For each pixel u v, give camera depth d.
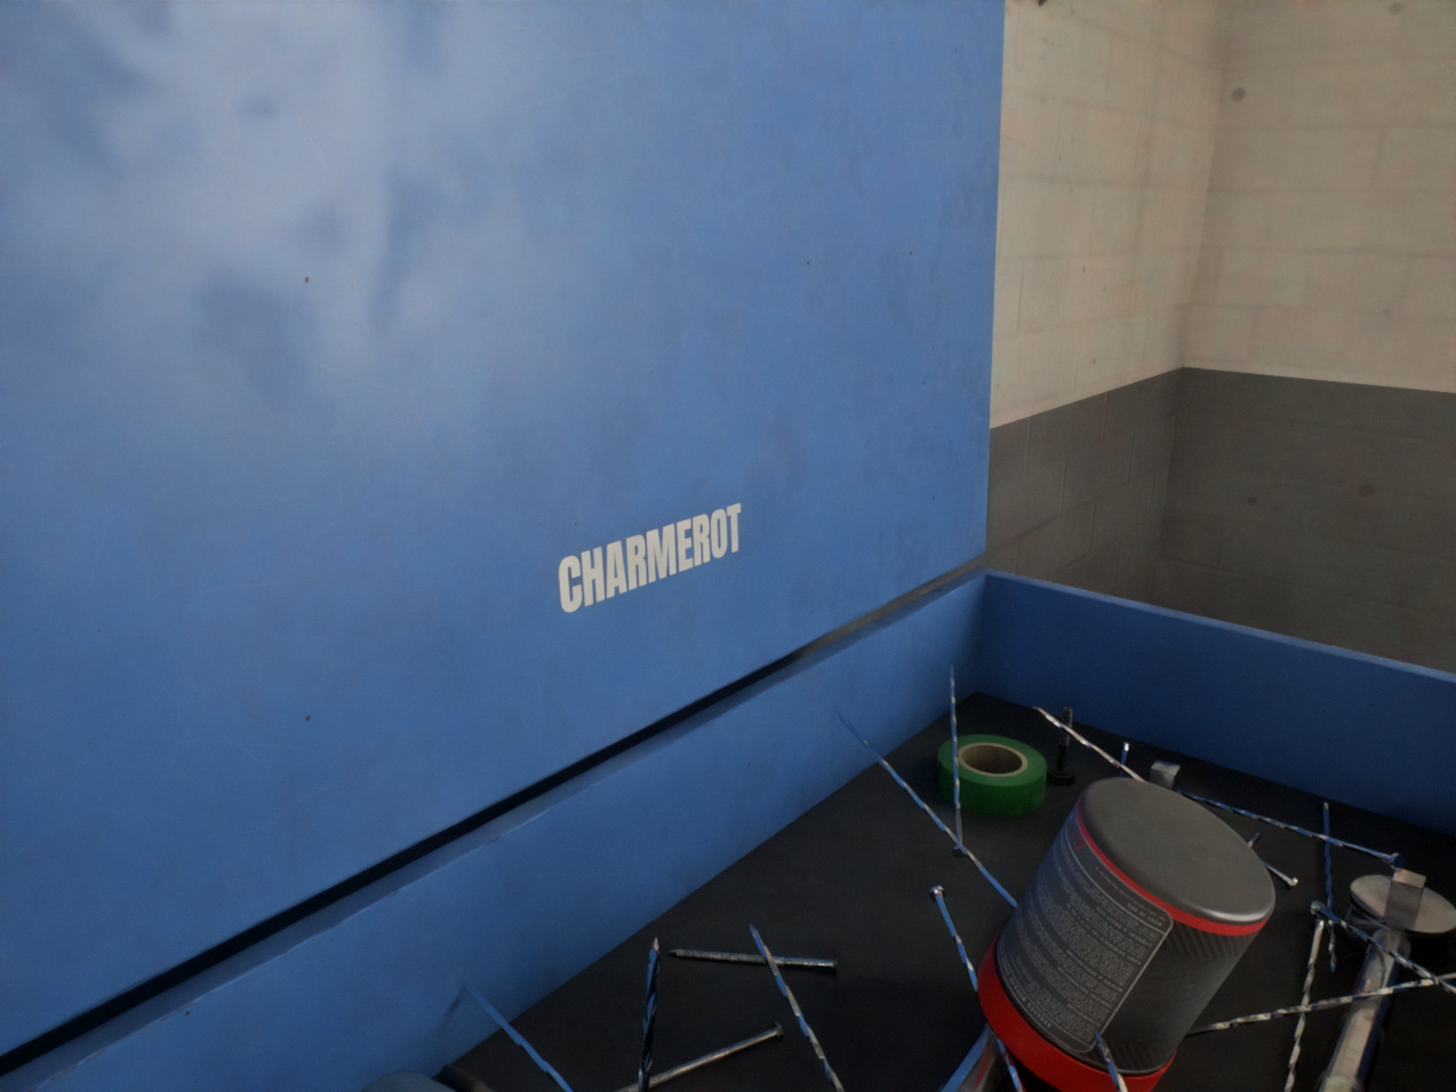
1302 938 0.508
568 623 0.443
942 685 0.719
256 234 0.319
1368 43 1.195
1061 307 1.052
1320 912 0.517
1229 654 0.648
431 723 0.396
